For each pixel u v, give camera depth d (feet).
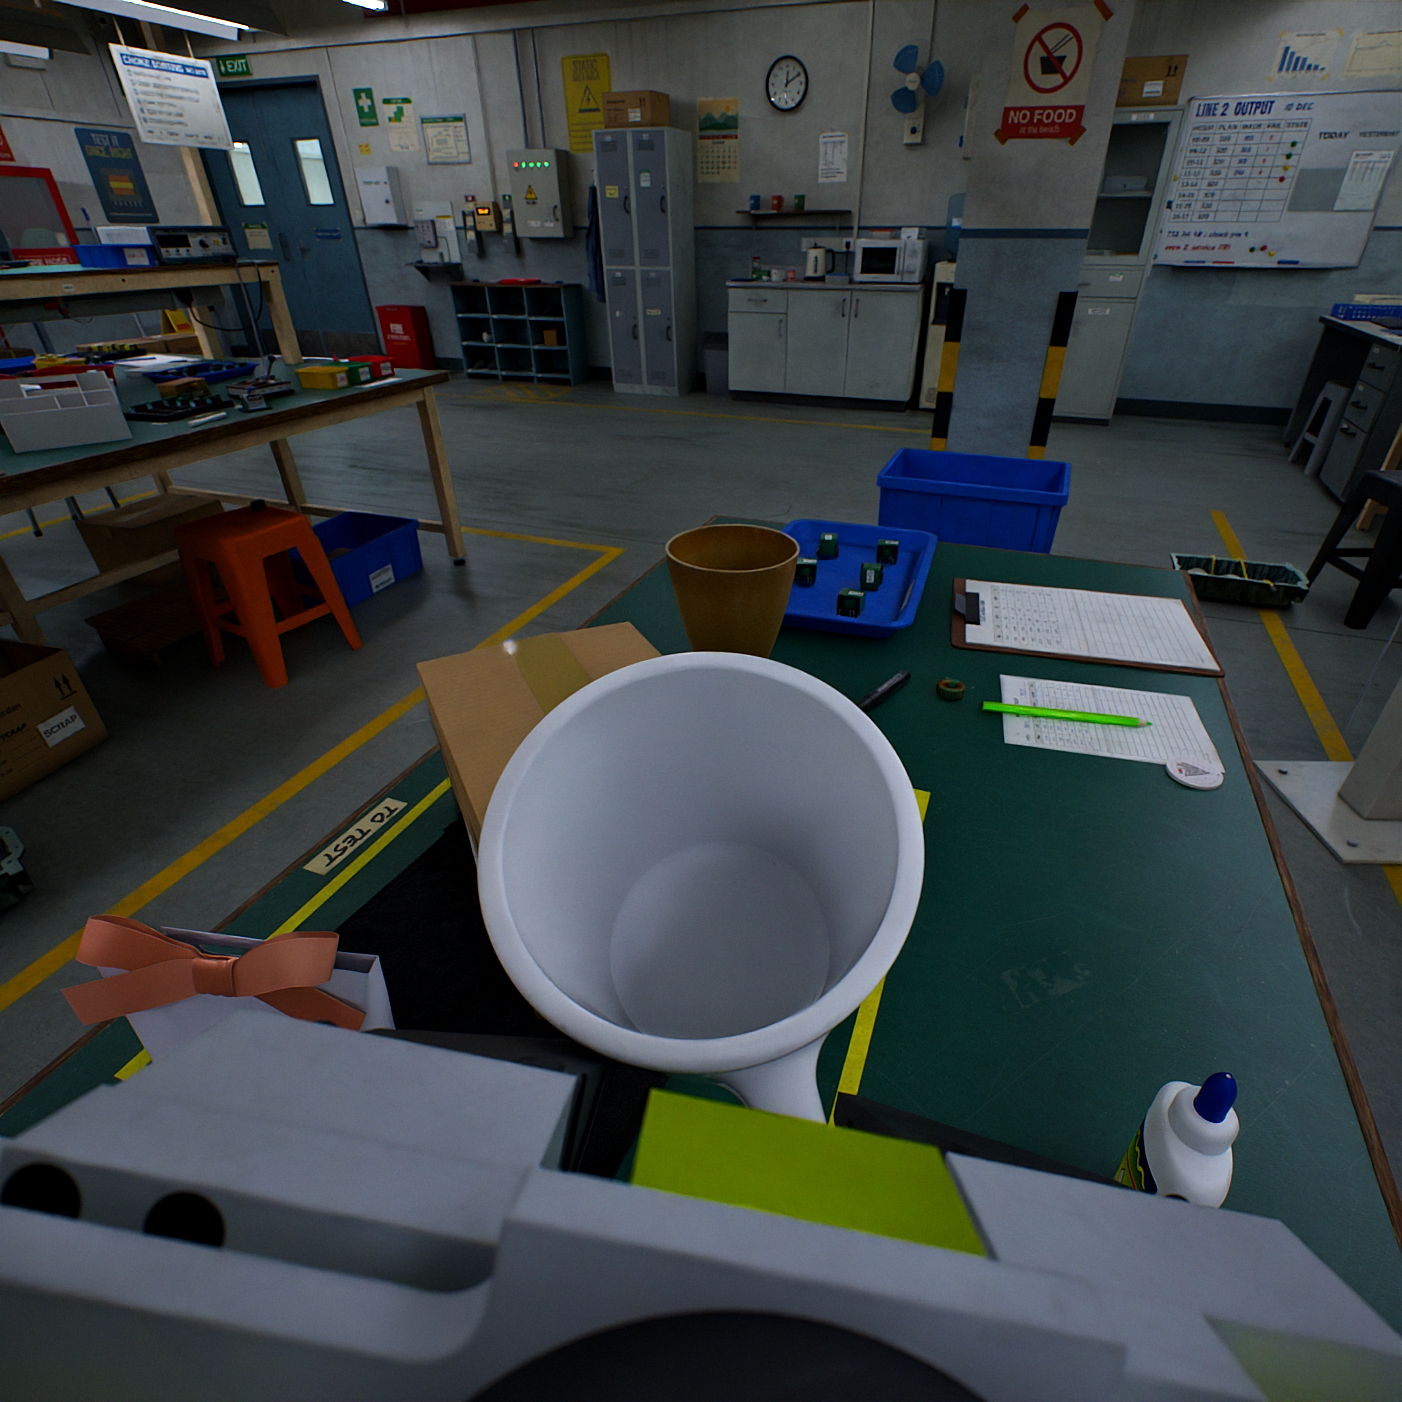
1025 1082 1.588
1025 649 3.175
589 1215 0.178
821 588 3.714
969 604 3.501
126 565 9.031
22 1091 1.574
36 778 6.416
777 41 17.266
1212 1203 1.120
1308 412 15.583
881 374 18.469
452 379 23.072
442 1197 0.220
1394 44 14.129
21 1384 0.171
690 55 17.965
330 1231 0.206
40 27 8.393
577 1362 0.165
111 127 22.174
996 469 7.782
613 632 2.337
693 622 2.774
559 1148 0.298
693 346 21.084
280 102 22.411
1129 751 2.577
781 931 0.714
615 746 0.575
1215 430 17.281
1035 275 7.483
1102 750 2.583
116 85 22.097
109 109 22.048
